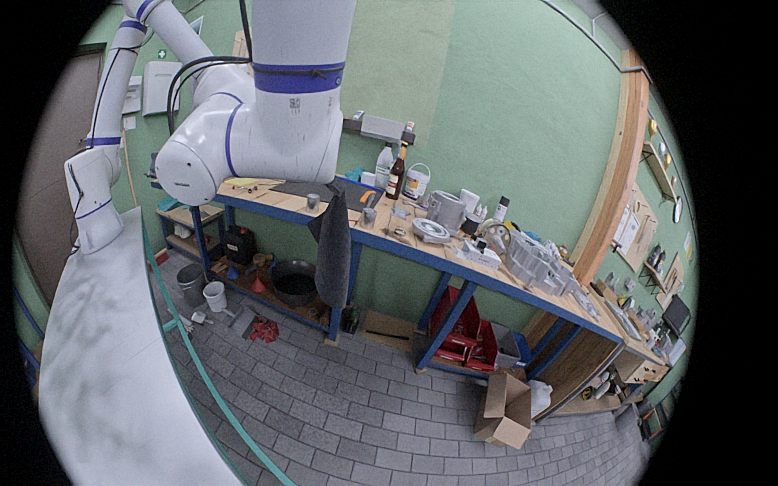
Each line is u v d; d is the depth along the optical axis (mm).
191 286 1071
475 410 977
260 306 1365
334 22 92
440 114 819
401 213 722
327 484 612
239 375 933
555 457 581
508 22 383
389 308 1532
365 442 807
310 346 1210
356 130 981
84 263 210
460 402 1025
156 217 1373
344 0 77
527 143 717
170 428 124
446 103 778
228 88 196
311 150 197
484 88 665
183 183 173
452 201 587
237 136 176
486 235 586
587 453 470
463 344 1031
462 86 702
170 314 1056
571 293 567
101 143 215
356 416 913
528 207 880
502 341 1293
